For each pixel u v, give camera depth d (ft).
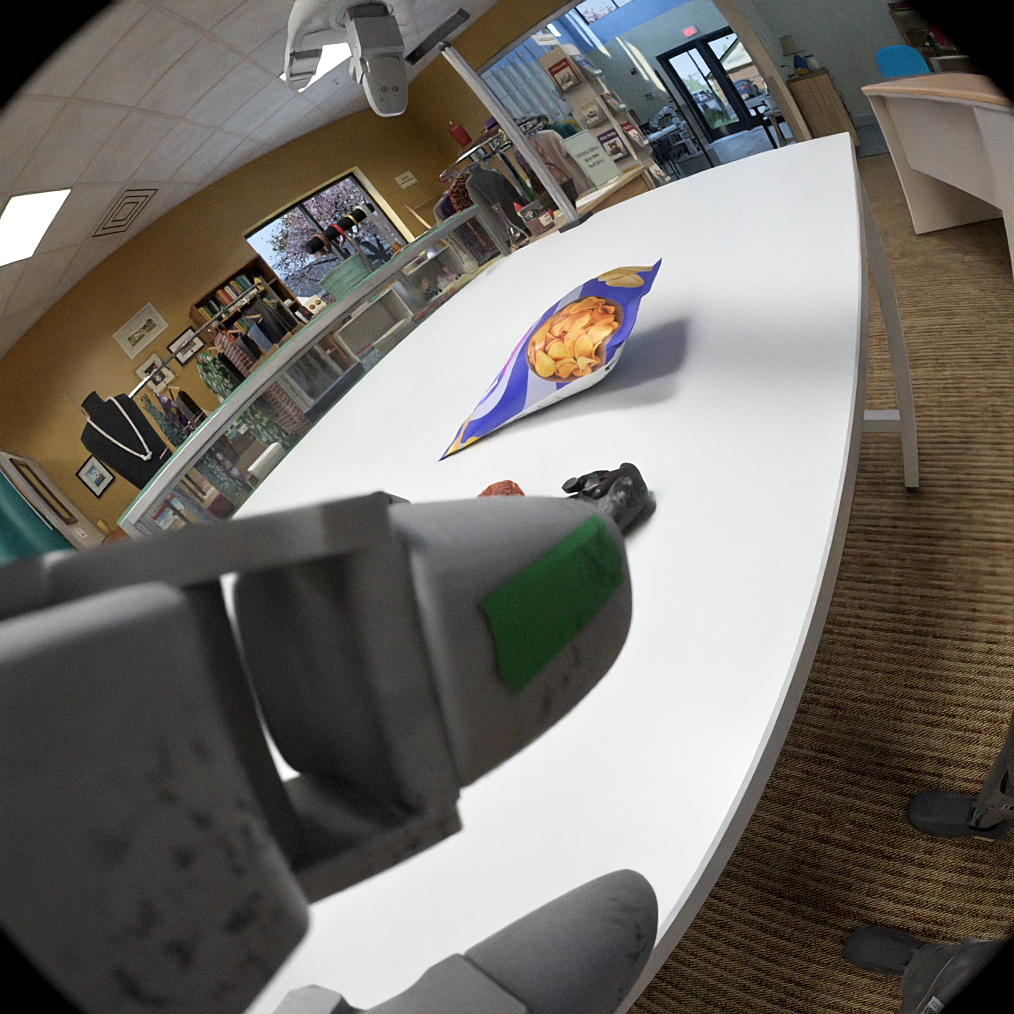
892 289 1.941
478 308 2.397
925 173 3.662
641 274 0.870
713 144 22.442
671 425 0.713
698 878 0.288
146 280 10.042
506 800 0.435
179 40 3.838
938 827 1.395
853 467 0.501
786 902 1.708
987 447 2.512
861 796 1.867
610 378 0.942
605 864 0.335
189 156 8.194
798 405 0.572
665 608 0.495
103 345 9.509
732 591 0.457
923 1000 0.302
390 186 14.811
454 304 3.063
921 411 3.171
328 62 8.341
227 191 11.109
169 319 10.717
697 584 0.490
